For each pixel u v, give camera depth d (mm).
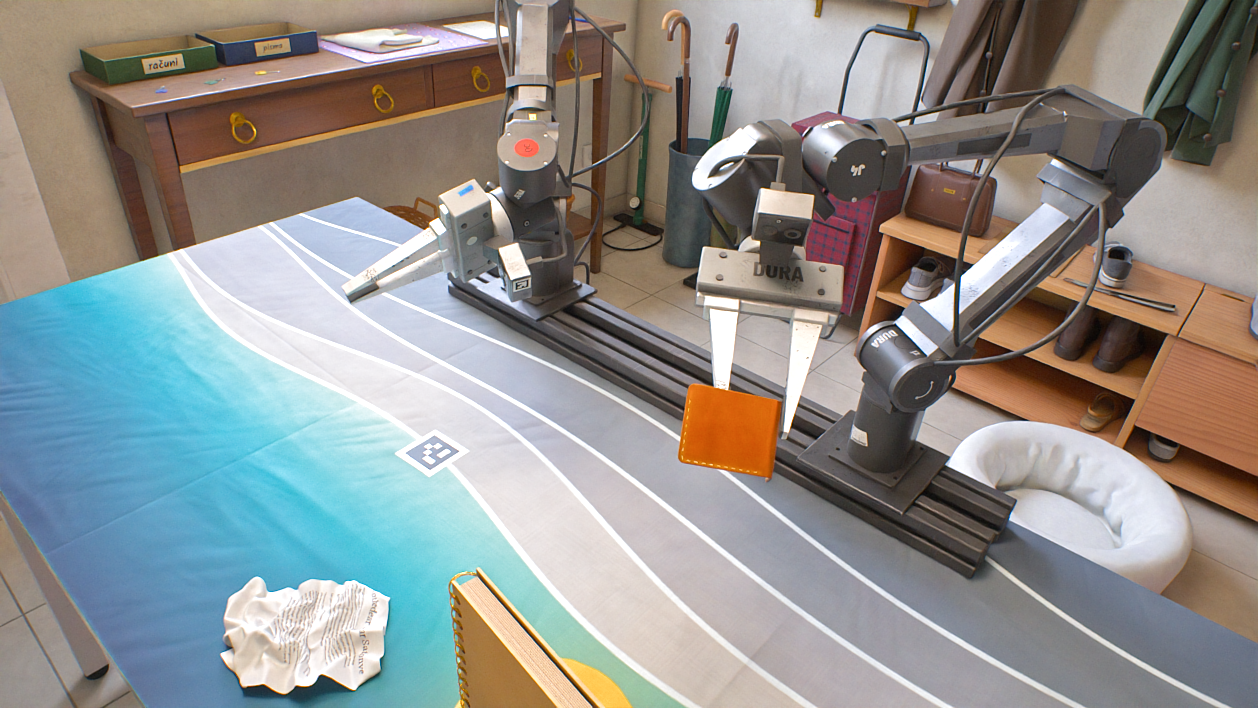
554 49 1060
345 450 932
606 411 1022
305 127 1886
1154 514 1744
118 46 1793
